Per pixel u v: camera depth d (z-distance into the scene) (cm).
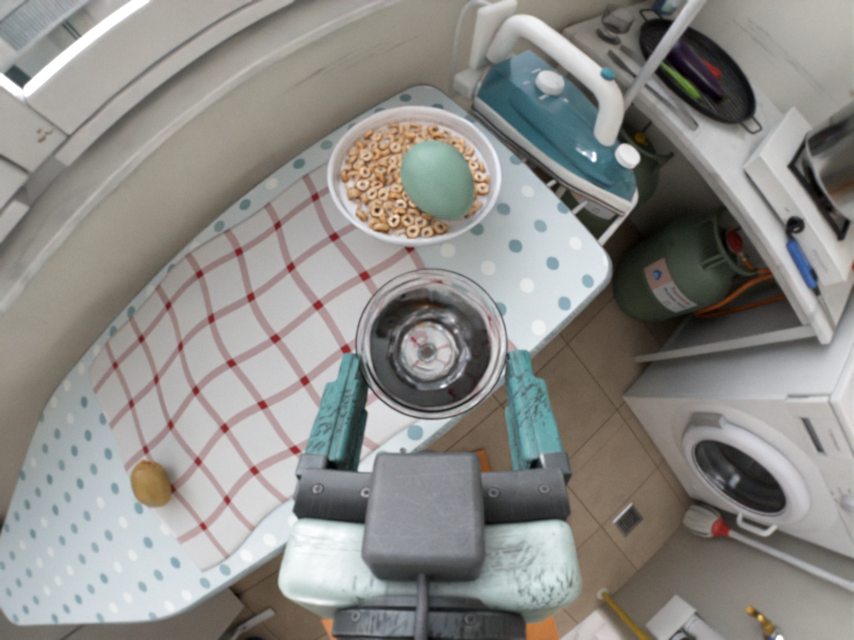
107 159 23.9
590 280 36.6
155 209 35.6
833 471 43.2
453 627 7.0
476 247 36.9
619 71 52.8
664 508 113.5
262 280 35.8
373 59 40.3
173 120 24.5
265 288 35.6
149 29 18.8
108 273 36.3
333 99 42.7
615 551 110.6
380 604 8.0
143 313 34.8
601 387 121.8
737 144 51.2
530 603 8.0
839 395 37.9
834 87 41.2
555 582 8.2
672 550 104.3
